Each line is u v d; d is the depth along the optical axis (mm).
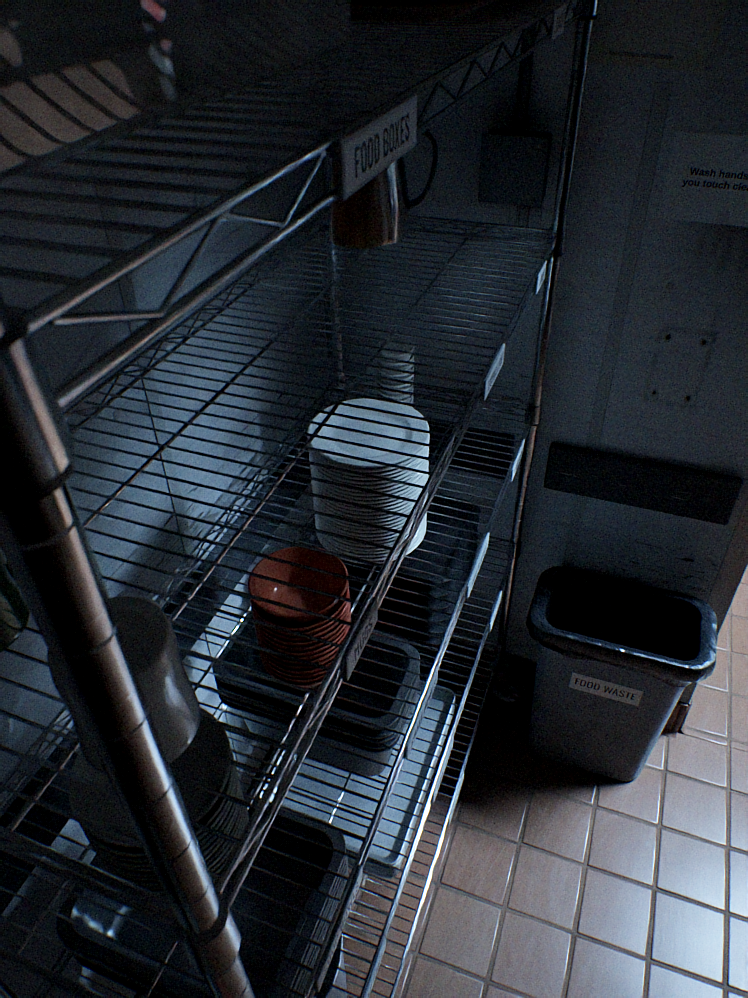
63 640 243
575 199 1298
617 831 1819
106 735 278
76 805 657
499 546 1771
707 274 1294
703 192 1217
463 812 1867
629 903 1685
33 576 224
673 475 1534
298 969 892
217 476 1329
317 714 540
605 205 1286
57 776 1028
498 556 1878
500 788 1916
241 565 1449
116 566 1096
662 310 1360
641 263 1323
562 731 1868
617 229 1303
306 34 664
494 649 1973
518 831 1825
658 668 1570
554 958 1599
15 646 927
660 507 1592
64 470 211
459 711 1381
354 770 1265
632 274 1338
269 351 1417
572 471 1616
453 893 1712
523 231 1282
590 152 1244
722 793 1890
